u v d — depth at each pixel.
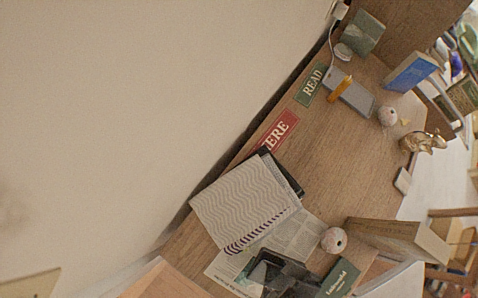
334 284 0.342
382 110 0.419
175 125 0.165
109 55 0.067
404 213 1.188
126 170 0.139
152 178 0.192
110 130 0.098
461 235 0.860
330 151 0.427
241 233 0.371
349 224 0.366
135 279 0.413
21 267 0.064
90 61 0.061
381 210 0.393
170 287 1.103
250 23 0.148
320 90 0.462
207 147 0.294
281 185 0.390
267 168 0.397
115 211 0.160
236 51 0.165
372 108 0.440
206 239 0.385
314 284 0.267
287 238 0.384
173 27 0.087
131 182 0.157
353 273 0.346
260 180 0.390
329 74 0.464
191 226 0.391
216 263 0.373
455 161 1.281
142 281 1.102
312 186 0.409
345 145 0.430
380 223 0.270
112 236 0.184
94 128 0.086
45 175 0.068
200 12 0.094
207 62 0.140
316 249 0.378
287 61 0.367
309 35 0.375
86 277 0.173
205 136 0.253
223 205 0.382
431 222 1.148
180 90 0.136
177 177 0.262
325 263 0.370
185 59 0.116
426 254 0.181
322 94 0.460
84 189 0.104
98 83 0.072
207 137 0.263
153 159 0.168
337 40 0.507
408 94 0.471
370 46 0.435
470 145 1.327
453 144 1.326
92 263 0.170
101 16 0.051
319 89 0.463
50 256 0.094
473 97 0.326
